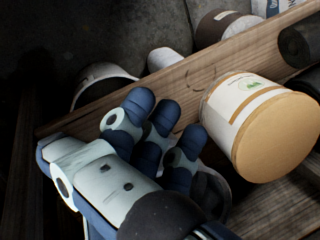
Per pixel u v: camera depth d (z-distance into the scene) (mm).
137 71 866
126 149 99
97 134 508
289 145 473
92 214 59
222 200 443
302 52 502
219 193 446
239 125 439
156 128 118
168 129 121
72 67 790
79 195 62
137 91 108
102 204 56
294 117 444
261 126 426
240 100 461
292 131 458
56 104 824
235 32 733
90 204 59
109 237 55
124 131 101
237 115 448
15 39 707
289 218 543
